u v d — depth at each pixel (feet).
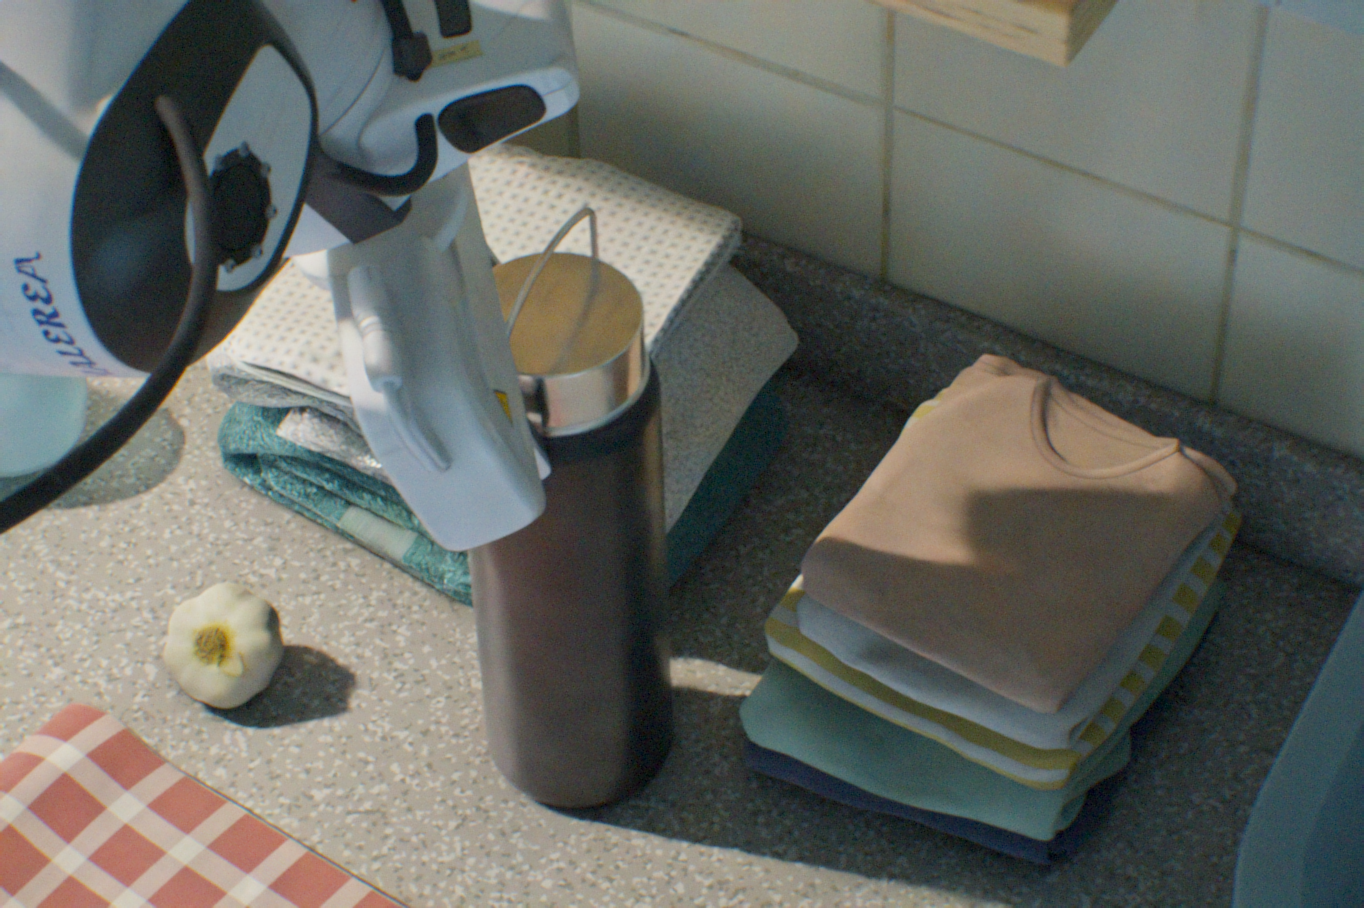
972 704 3.900
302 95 2.969
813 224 4.533
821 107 4.374
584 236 4.356
